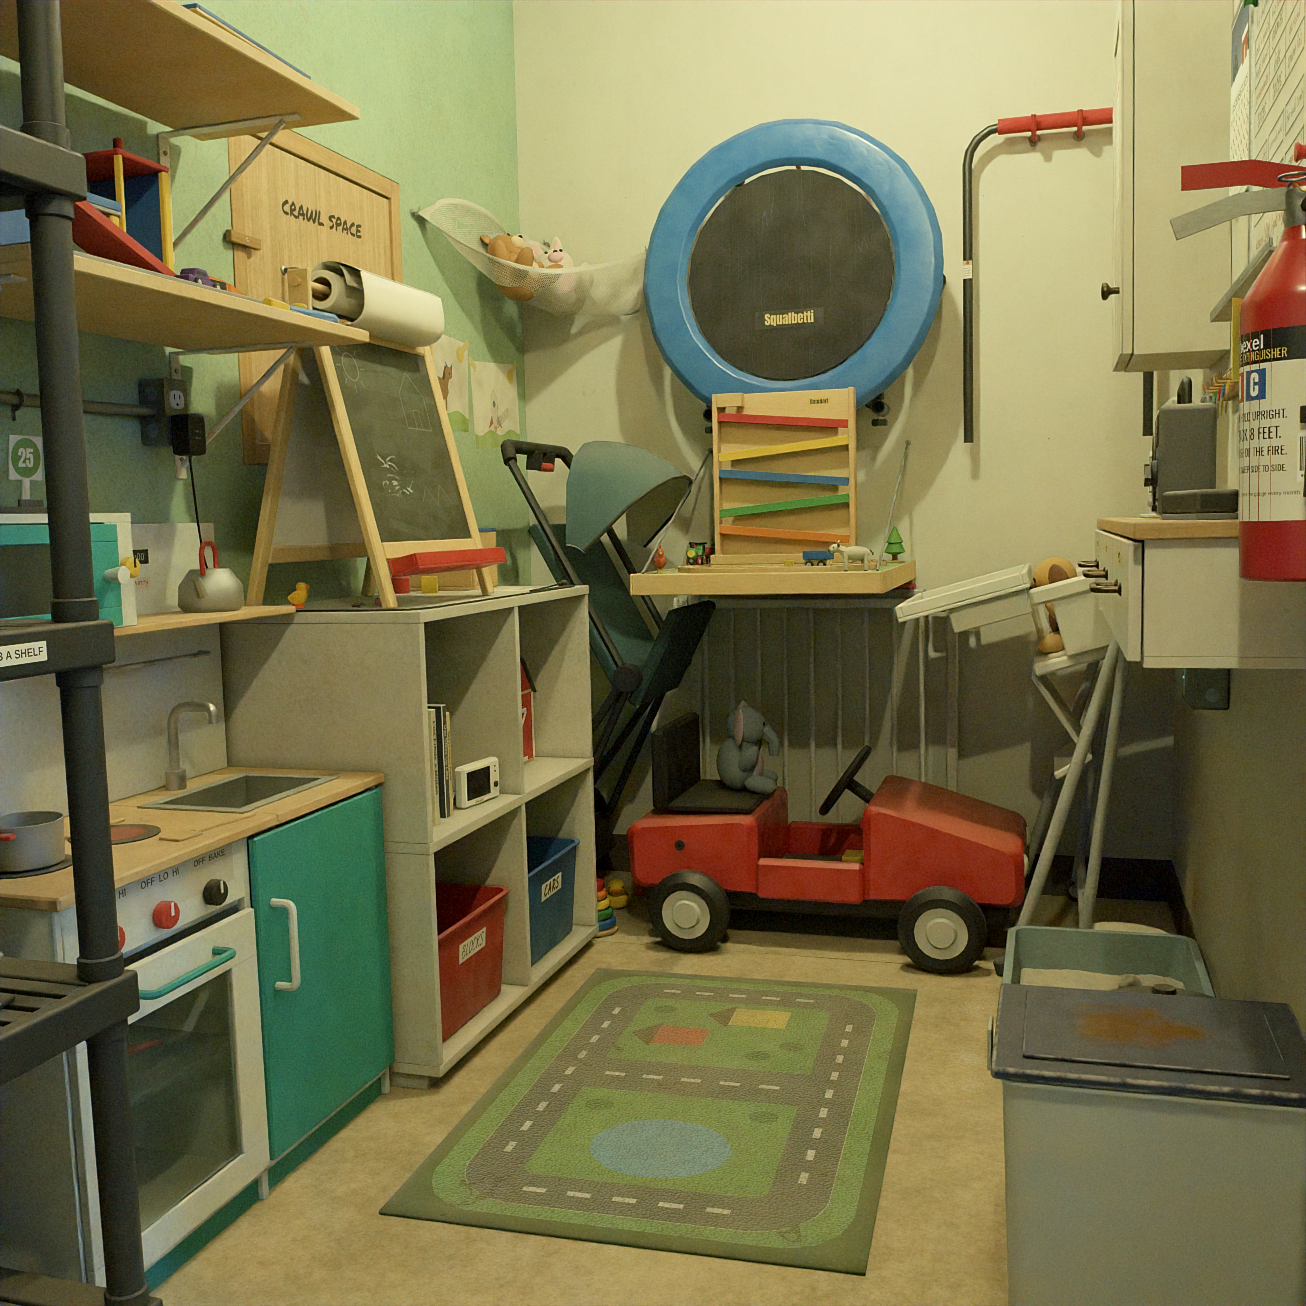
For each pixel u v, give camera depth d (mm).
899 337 2915
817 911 2816
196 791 1970
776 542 2992
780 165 2972
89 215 1538
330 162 2504
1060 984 2433
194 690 2096
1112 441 3029
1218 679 2105
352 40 2581
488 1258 1652
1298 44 1444
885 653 3237
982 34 3020
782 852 3090
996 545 3131
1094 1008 1419
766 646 3325
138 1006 1322
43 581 1719
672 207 3041
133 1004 1315
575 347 3393
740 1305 1539
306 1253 1672
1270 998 1686
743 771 2974
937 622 3192
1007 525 3119
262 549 2175
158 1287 1600
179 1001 1815
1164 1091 1239
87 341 1877
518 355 3402
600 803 3441
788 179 2978
